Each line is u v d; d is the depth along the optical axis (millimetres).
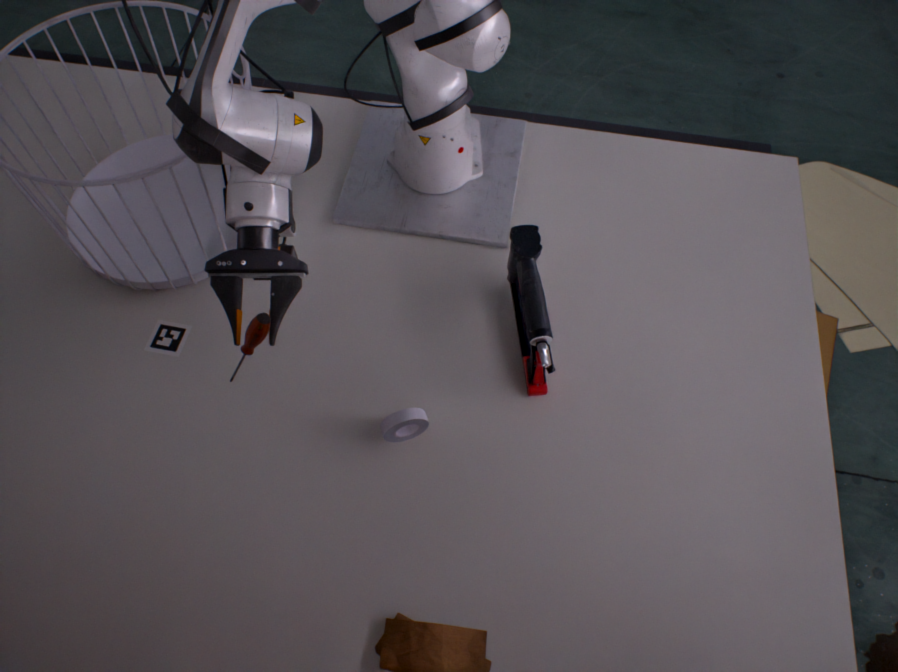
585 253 1335
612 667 970
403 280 1297
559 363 1213
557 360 1216
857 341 2315
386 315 1257
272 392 1176
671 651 982
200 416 1152
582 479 1108
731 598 1019
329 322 1248
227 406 1162
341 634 987
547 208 1390
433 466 1115
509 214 1362
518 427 1151
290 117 902
